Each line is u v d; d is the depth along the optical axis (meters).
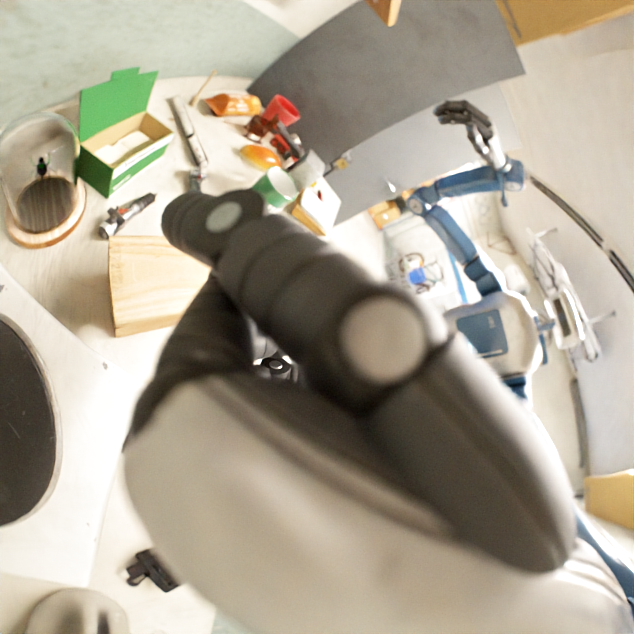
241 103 0.368
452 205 3.871
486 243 4.001
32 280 0.109
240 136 0.429
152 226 0.248
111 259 0.139
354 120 0.571
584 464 0.997
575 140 0.569
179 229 0.057
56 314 0.134
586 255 1.082
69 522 0.058
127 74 0.092
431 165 1.150
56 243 0.133
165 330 0.245
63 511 0.059
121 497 0.137
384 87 0.449
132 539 0.119
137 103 0.150
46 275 0.125
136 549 0.115
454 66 0.309
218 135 0.371
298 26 0.265
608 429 0.768
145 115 0.186
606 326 0.929
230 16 0.137
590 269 1.070
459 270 4.168
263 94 0.525
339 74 0.440
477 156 0.977
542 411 1.854
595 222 0.786
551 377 1.967
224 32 0.176
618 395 0.702
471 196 3.557
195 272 0.209
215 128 0.366
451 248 0.805
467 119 0.265
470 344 0.690
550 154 0.996
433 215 0.764
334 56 0.386
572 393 1.582
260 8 0.147
